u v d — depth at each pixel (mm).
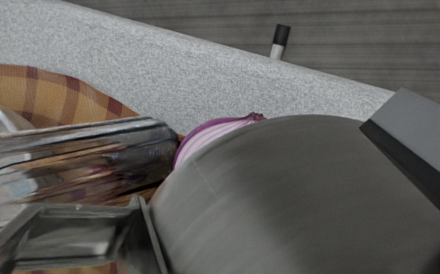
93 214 118
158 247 115
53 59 473
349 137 118
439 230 80
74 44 461
